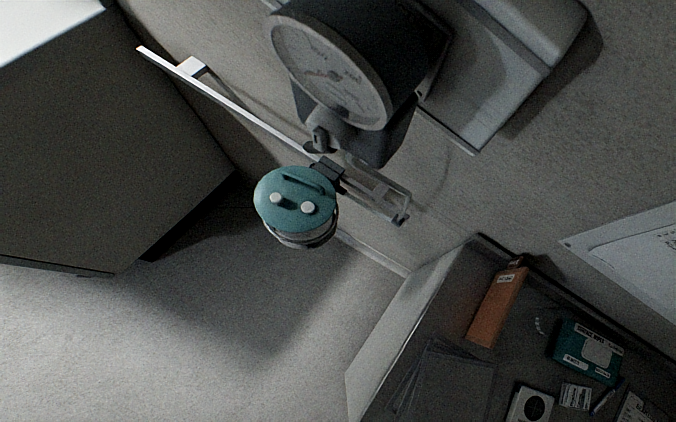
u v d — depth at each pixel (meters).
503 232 0.736
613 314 0.869
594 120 0.379
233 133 0.966
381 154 0.311
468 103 0.347
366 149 0.311
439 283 0.787
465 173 0.596
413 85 0.247
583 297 0.858
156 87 0.799
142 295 1.201
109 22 0.632
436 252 1.088
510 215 0.656
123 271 1.194
